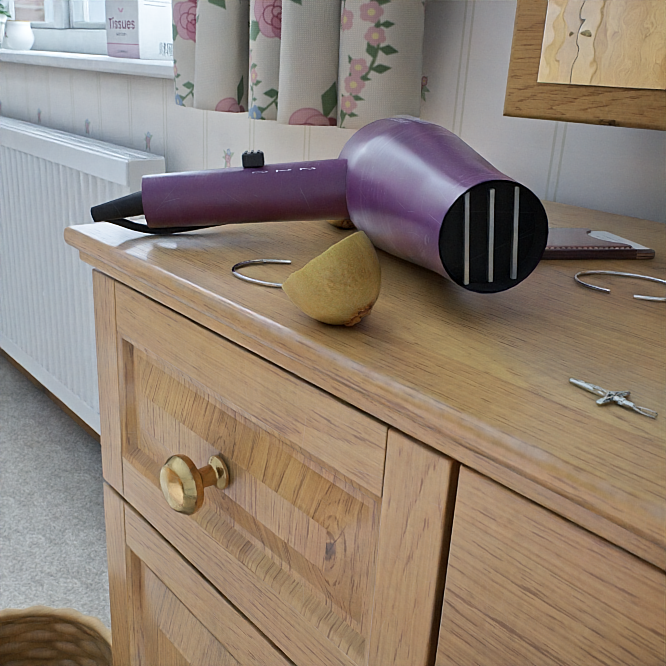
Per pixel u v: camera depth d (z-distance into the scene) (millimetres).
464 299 401
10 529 1433
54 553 1373
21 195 1628
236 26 890
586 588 254
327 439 350
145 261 439
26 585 1287
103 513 1499
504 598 284
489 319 371
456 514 295
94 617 850
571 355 329
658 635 237
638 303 411
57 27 1854
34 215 1591
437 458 297
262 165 480
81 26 1792
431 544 309
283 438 380
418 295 403
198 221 483
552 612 267
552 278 452
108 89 1445
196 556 478
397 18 751
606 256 505
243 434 419
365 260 334
